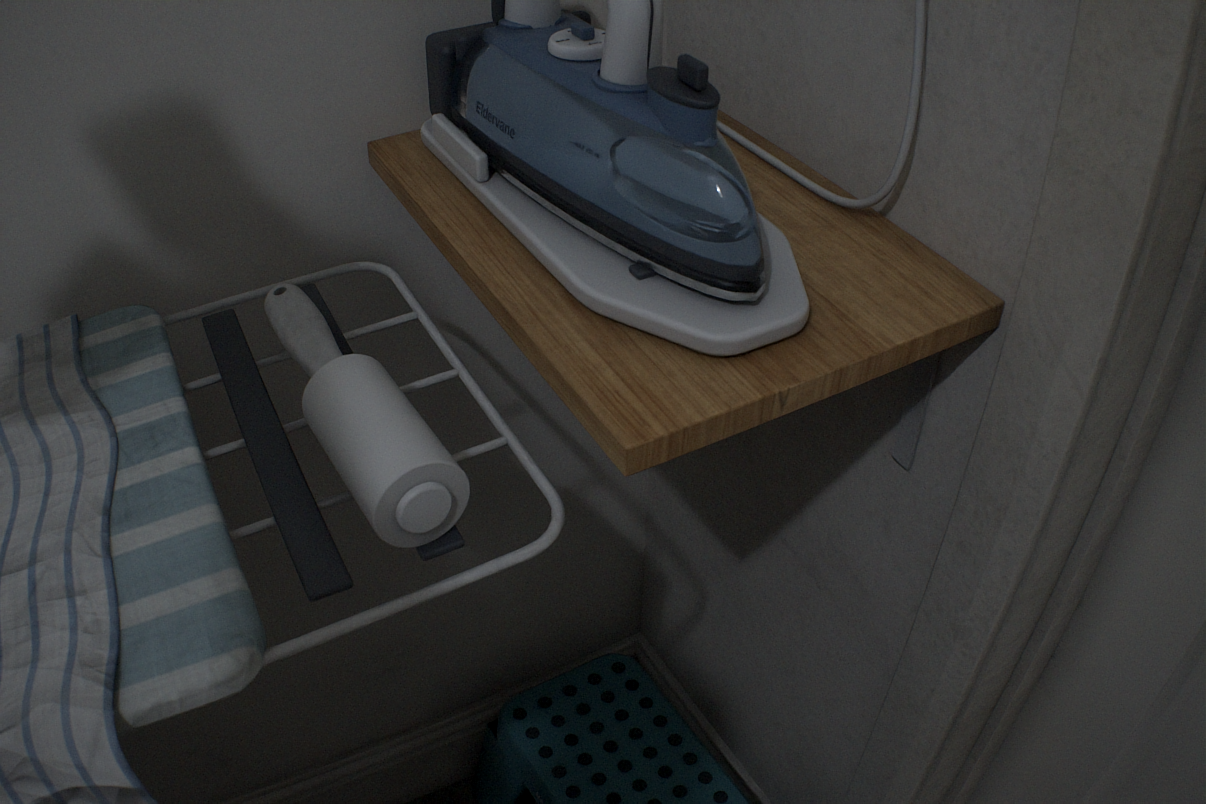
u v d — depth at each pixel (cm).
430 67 70.3
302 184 74.1
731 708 113.6
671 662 125.8
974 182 57.9
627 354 53.7
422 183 69.0
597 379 52.0
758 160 72.2
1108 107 45.2
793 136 72.5
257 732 106.0
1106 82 44.8
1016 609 65.6
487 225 64.3
